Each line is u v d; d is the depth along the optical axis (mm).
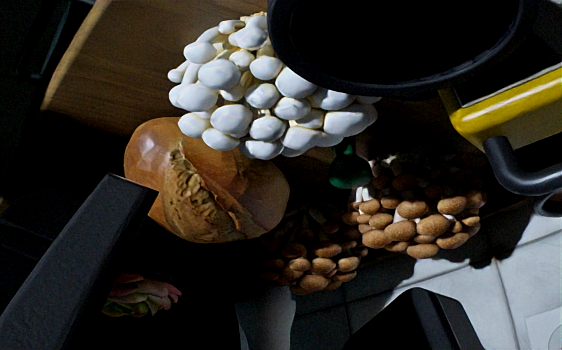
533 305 398
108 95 302
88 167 386
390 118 357
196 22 250
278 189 348
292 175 431
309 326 628
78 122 325
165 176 307
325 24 186
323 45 178
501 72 188
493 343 416
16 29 1221
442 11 185
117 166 389
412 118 360
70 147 355
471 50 172
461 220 379
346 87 178
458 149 412
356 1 200
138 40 258
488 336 423
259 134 229
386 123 364
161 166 306
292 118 223
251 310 497
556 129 200
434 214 376
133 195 55
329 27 187
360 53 187
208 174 307
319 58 172
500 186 445
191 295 520
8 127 1666
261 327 489
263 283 502
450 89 206
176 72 248
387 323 72
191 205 316
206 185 307
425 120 364
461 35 177
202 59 210
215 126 228
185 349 1906
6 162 1896
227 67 203
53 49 558
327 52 177
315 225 472
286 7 138
